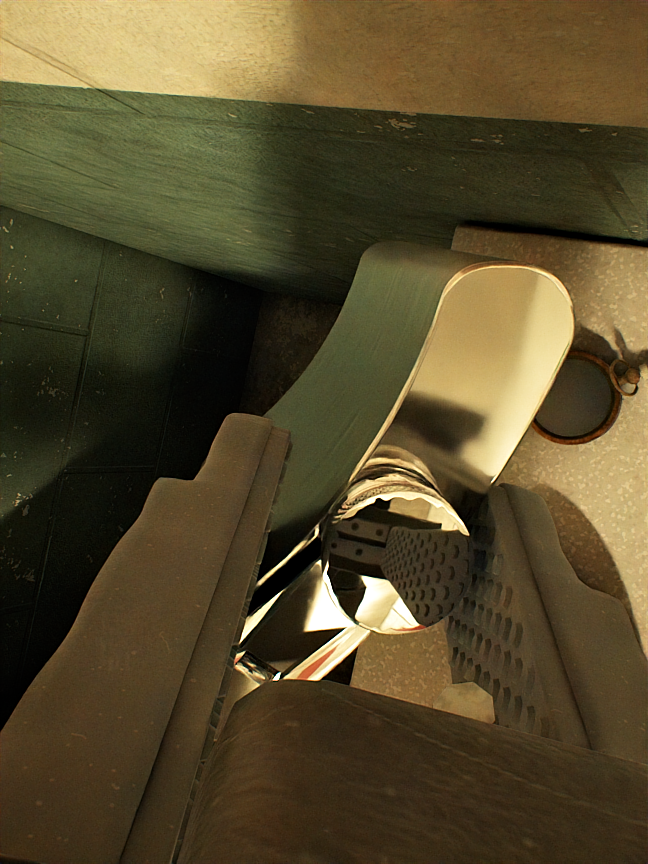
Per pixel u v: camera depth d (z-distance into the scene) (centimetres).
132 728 6.9
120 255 125.0
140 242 113.7
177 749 6.9
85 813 6.0
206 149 45.0
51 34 31.3
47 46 33.0
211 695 7.6
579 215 41.0
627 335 43.5
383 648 49.2
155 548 9.4
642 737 8.6
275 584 13.6
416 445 13.2
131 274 127.8
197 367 146.4
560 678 9.3
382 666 49.2
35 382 116.9
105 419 130.1
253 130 38.6
